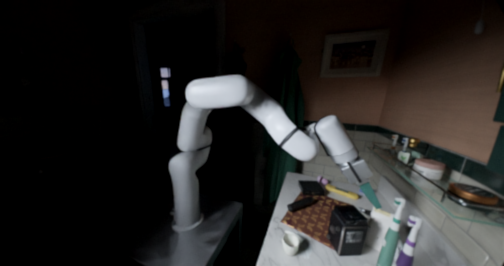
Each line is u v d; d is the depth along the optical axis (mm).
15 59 1175
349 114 1095
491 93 406
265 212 1501
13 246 1140
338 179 1201
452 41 553
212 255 548
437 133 571
